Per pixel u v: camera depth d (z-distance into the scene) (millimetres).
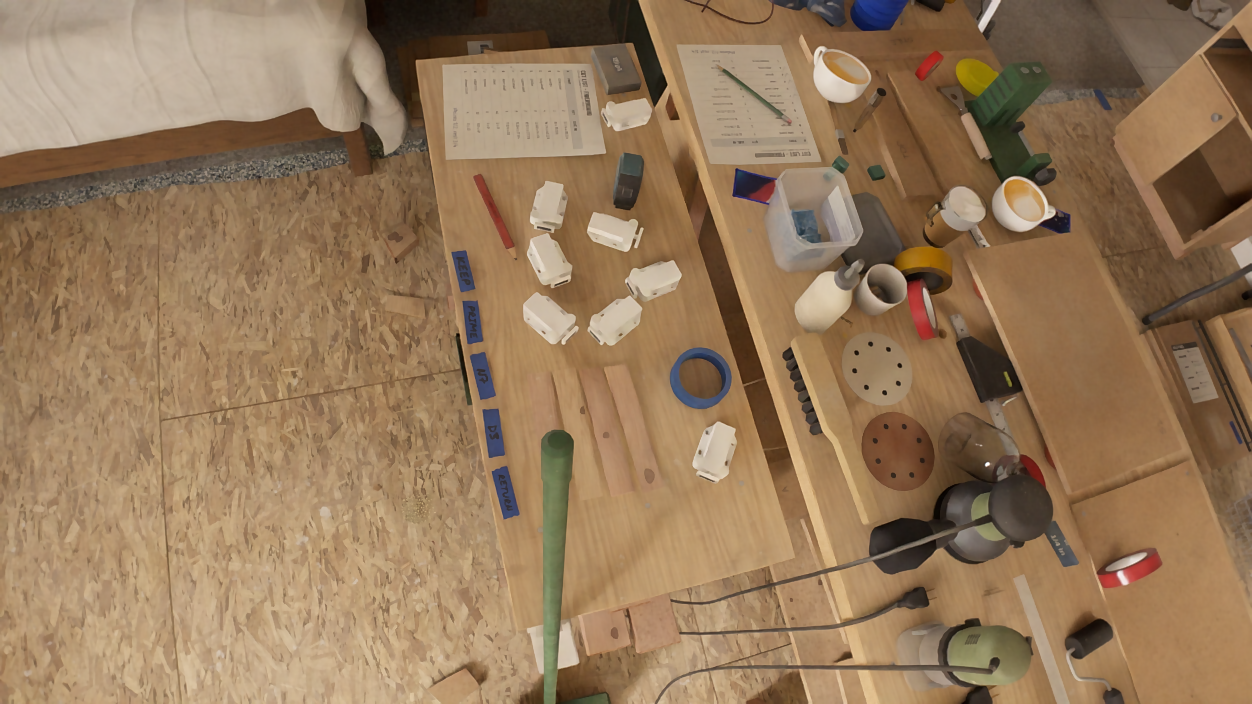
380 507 1758
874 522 993
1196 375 2324
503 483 1046
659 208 1278
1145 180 2560
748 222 1226
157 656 1529
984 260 1239
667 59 1341
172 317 1844
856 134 1350
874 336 1181
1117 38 3060
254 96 1594
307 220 2021
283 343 1873
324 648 1609
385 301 1968
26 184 1907
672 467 1101
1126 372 1203
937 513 1070
